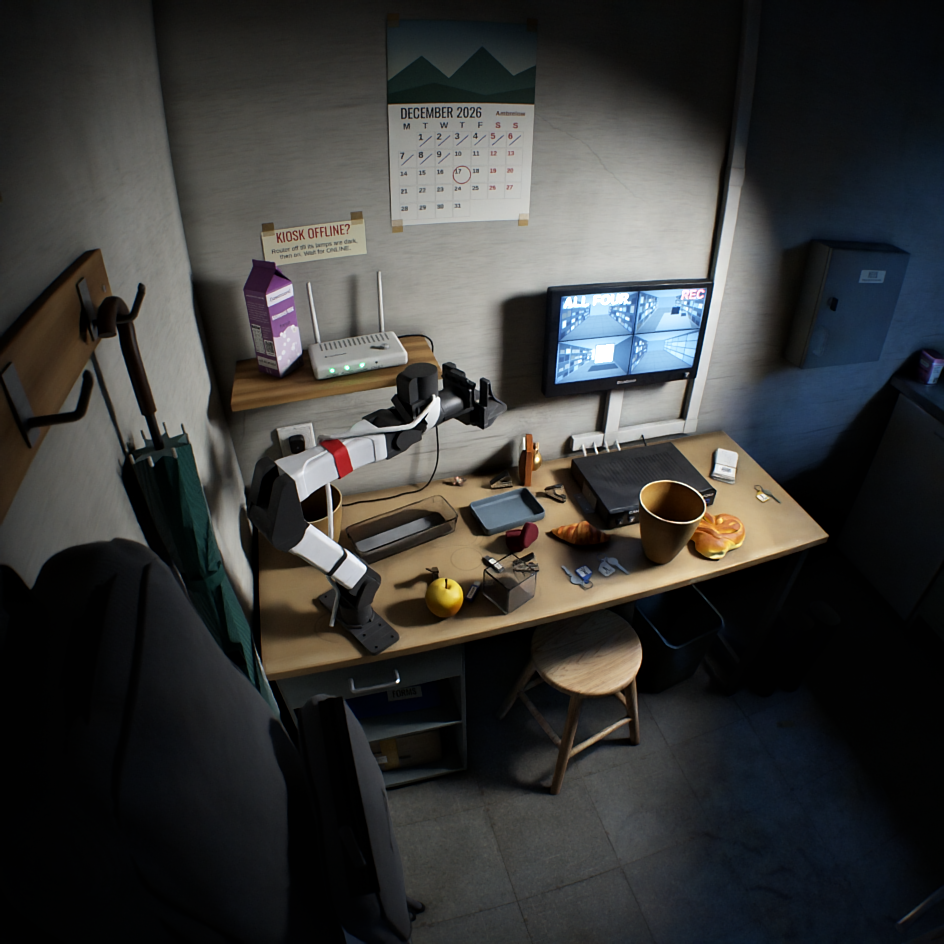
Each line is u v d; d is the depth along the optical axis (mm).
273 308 1087
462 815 1548
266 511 916
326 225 1129
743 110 1164
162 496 616
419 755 1583
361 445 971
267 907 295
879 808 1439
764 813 1490
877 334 1620
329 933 365
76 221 507
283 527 902
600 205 1258
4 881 169
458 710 1474
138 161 740
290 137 1005
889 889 1226
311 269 1176
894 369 1877
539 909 1321
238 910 265
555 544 1389
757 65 1120
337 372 1150
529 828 1513
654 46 1056
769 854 1385
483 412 1109
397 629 1191
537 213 1234
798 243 1450
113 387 597
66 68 453
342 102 992
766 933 1201
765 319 1577
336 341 1226
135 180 725
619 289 1316
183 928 227
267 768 375
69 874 177
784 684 1822
